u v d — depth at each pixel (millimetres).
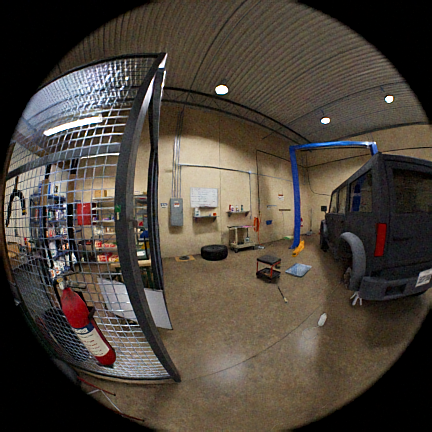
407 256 352
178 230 3829
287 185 6001
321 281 1869
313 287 1755
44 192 233
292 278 2211
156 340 439
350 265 2112
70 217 334
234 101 3527
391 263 484
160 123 3422
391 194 513
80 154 314
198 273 2694
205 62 1868
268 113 4101
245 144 4877
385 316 437
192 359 717
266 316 1321
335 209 2326
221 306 1600
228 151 4539
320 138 5165
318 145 3543
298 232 4111
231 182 4605
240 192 4773
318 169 6092
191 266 3072
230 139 4572
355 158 4018
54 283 174
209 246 4017
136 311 410
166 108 3447
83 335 166
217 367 643
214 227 4344
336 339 629
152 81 416
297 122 4328
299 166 6574
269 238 5461
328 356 479
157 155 1620
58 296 173
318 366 423
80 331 165
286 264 2927
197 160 4045
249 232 4974
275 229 5618
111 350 254
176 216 3677
